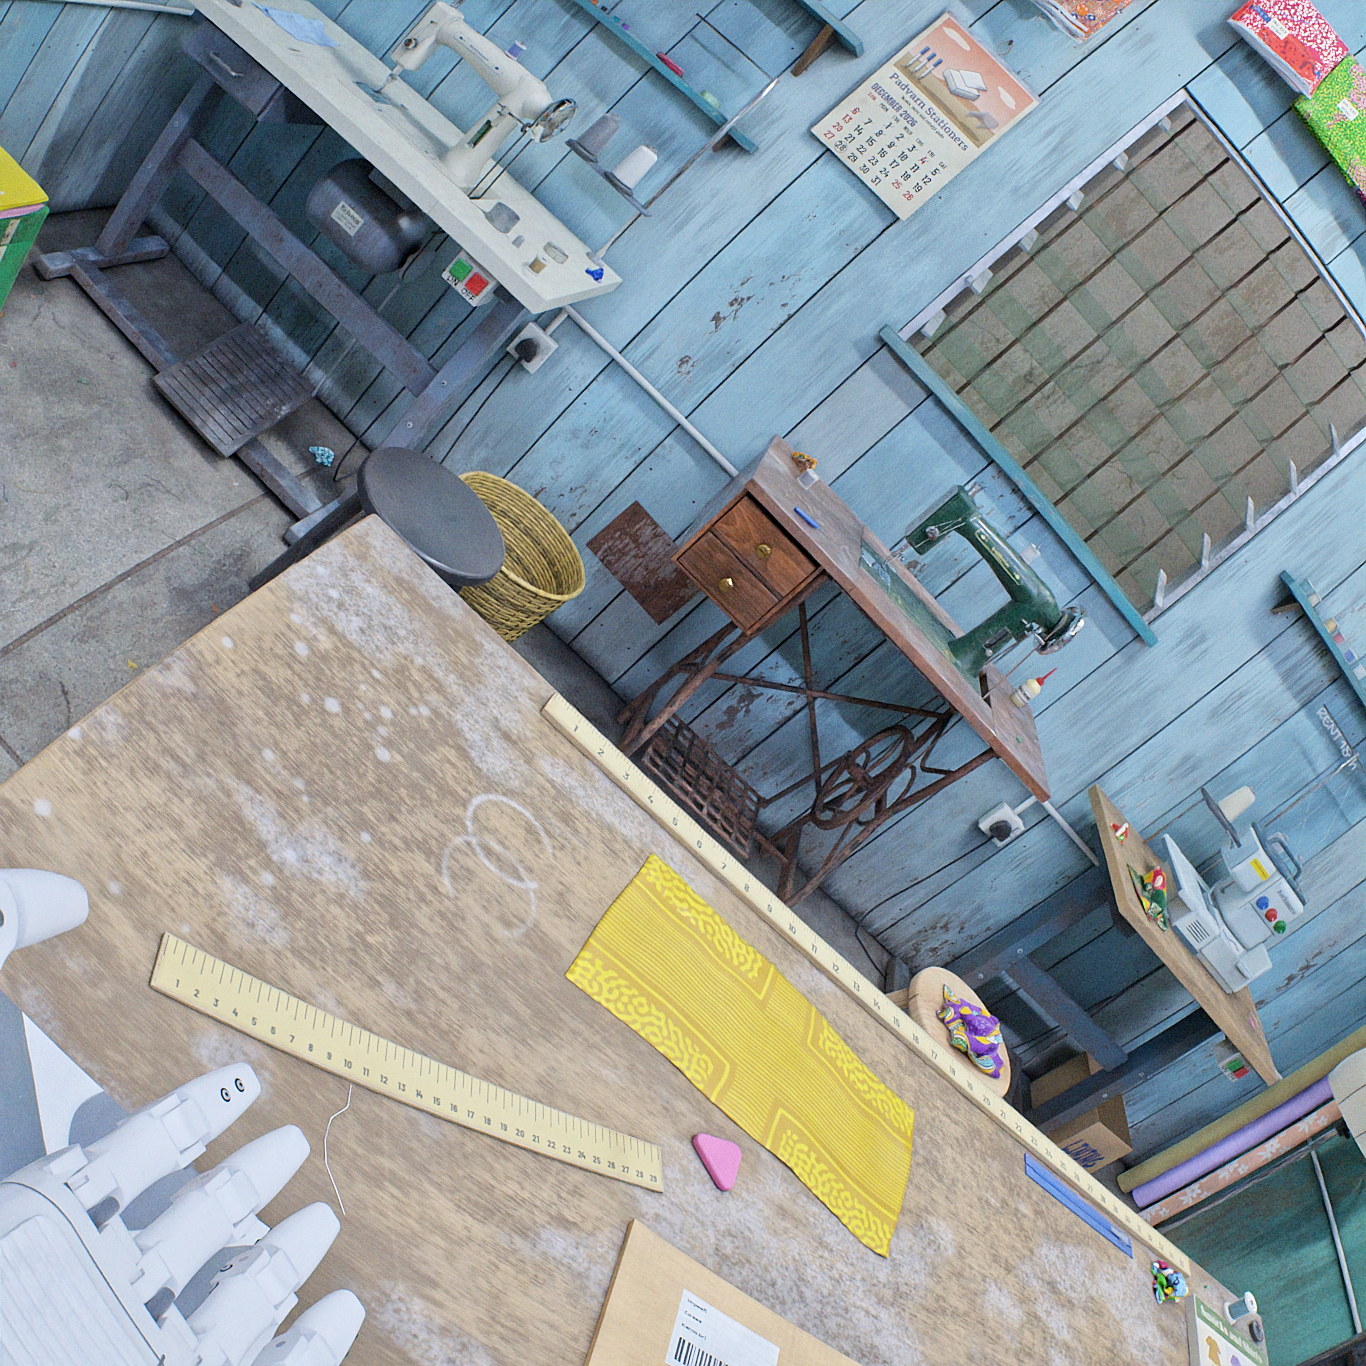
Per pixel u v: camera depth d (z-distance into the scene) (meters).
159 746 0.480
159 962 0.405
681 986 0.682
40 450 1.617
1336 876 2.572
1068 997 2.540
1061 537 2.294
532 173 2.156
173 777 0.476
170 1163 0.179
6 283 1.583
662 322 2.267
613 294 2.254
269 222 1.991
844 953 2.707
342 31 1.996
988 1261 0.720
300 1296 0.353
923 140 1.993
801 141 2.047
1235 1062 2.228
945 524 2.090
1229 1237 2.722
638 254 2.207
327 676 0.613
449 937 0.558
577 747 0.770
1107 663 2.439
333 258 2.297
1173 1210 2.883
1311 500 2.180
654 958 0.680
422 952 0.536
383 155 1.643
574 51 2.018
